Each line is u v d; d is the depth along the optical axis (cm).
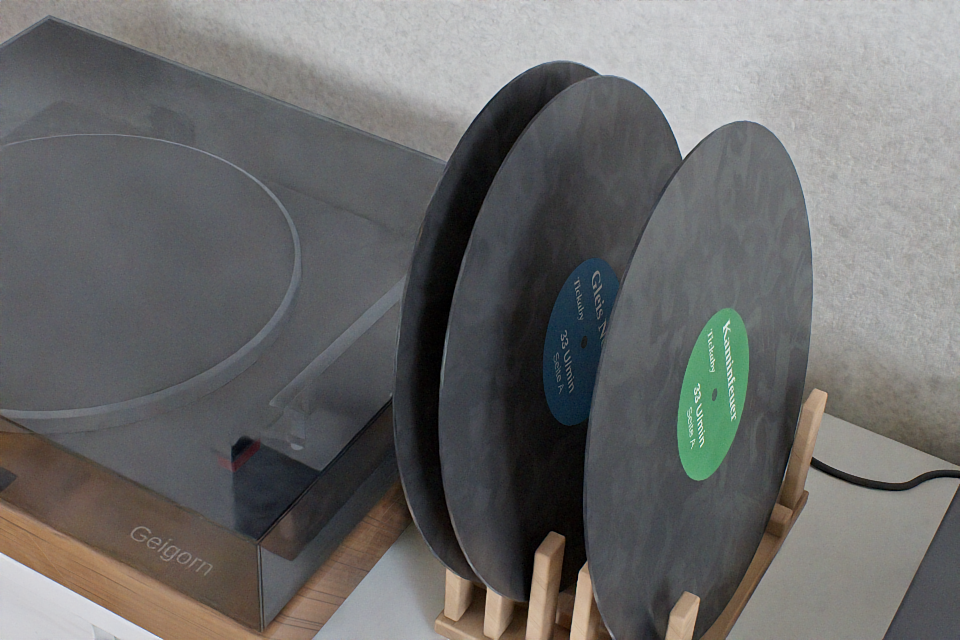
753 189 91.0
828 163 105.4
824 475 109.2
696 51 105.8
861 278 108.9
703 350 88.5
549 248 88.5
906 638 85.4
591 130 90.4
